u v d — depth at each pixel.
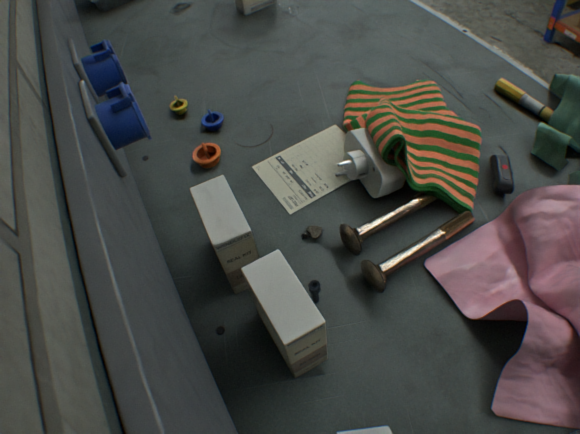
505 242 0.482
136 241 0.364
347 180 0.567
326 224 0.529
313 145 0.613
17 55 0.300
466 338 0.424
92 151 0.346
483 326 0.429
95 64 0.495
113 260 0.244
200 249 0.523
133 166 0.625
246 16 0.876
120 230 0.312
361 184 0.563
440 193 0.503
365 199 0.547
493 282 0.445
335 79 0.709
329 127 0.636
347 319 0.450
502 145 0.584
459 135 0.556
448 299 0.452
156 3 0.968
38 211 0.212
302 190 0.563
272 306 0.355
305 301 0.355
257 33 0.827
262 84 0.718
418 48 0.748
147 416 0.181
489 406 0.380
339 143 0.611
